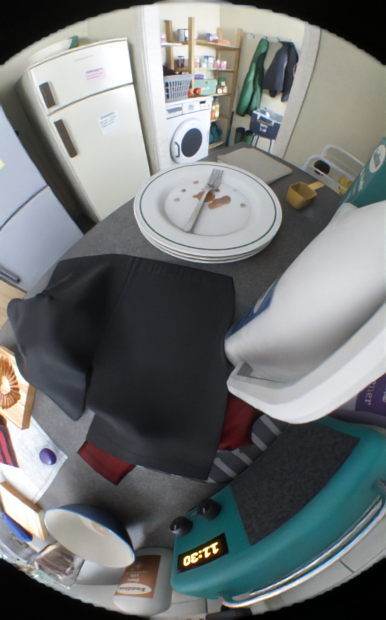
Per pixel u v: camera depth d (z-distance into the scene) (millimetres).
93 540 123
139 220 269
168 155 1143
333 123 335
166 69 562
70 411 211
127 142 866
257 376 184
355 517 51
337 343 60
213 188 302
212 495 185
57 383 205
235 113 1450
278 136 534
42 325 183
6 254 713
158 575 73
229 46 501
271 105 1122
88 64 251
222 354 234
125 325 258
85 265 290
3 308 925
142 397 217
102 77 376
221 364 235
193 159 1399
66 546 83
